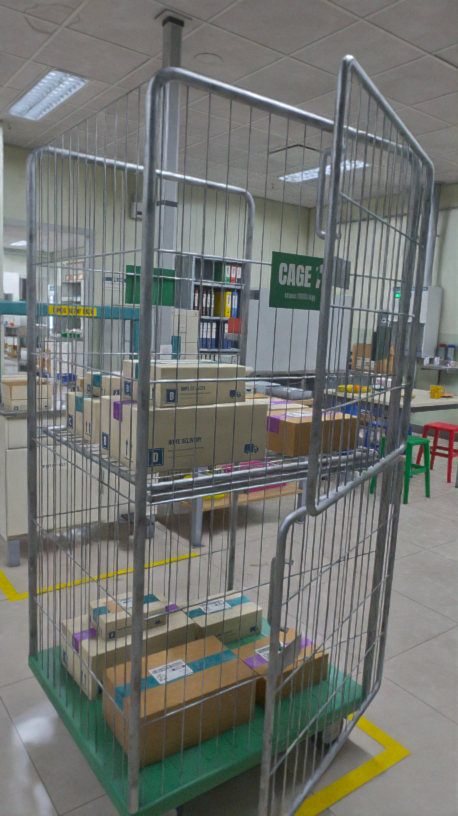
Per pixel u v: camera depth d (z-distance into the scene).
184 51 3.555
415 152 1.318
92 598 2.571
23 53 3.692
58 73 4.013
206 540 3.308
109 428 1.245
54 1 3.042
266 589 2.745
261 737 1.501
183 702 1.298
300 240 8.256
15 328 11.625
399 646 2.313
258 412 1.402
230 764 1.407
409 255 1.378
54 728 1.759
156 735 1.385
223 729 1.507
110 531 3.366
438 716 1.904
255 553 3.161
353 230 7.641
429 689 2.045
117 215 6.582
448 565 3.131
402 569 3.050
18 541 2.833
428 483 4.342
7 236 13.517
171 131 3.220
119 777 1.346
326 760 1.395
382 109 1.066
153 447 1.143
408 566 3.092
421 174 1.389
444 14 2.970
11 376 3.165
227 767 1.400
